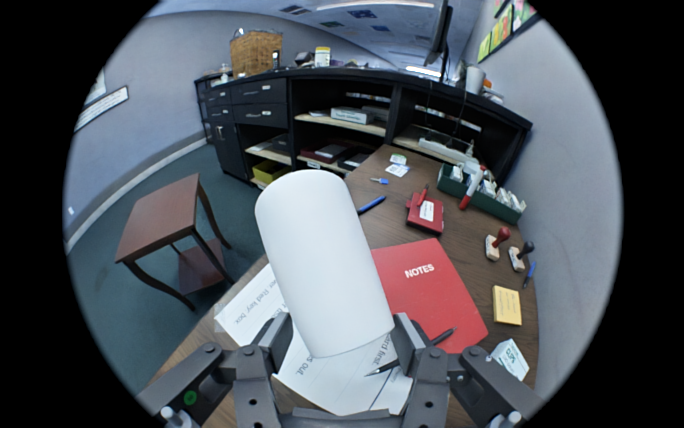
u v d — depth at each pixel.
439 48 0.415
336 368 0.160
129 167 1.429
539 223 0.298
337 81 1.120
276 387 0.132
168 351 0.467
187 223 0.471
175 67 1.385
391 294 0.230
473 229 0.359
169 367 0.100
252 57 0.983
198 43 1.439
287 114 0.909
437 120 1.055
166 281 0.794
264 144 1.457
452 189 0.450
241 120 1.120
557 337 0.099
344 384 0.144
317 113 0.942
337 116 0.876
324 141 1.304
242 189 1.639
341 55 5.023
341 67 0.610
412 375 0.056
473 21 1.272
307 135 1.130
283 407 0.112
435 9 1.408
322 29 3.554
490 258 0.287
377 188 0.450
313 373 0.153
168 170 1.963
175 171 1.930
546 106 0.262
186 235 0.491
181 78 1.615
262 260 0.269
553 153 0.256
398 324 0.085
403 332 0.076
